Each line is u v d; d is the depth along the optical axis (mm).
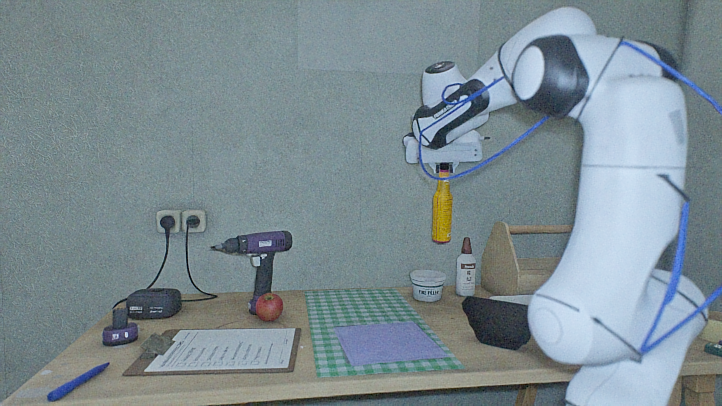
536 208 1604
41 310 1374
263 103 1419
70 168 1349
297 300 1331
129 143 1368
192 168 1403
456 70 1016
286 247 1227
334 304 1295
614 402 577
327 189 1477
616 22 1585
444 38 1493
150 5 1342
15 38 1296
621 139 540
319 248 1492
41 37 1306
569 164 1608
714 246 1517
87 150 1352
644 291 539
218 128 1405
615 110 547
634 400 574
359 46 1451
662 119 525
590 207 571
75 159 1349
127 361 922
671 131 526
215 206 1425
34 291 1366
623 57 596
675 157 529
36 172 1336
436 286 1330
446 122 914
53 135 1334
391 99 1483
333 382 842
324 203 1480
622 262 536
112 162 1365
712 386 1000
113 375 863
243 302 1307
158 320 1155
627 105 538
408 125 1501
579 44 593
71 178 1352
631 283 530
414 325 1132
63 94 1328
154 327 1107
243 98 1408
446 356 954
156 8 1346
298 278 1490
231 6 1378
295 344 1004
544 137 1583
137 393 798
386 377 863
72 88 1330
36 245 1354
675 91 532
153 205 1395
